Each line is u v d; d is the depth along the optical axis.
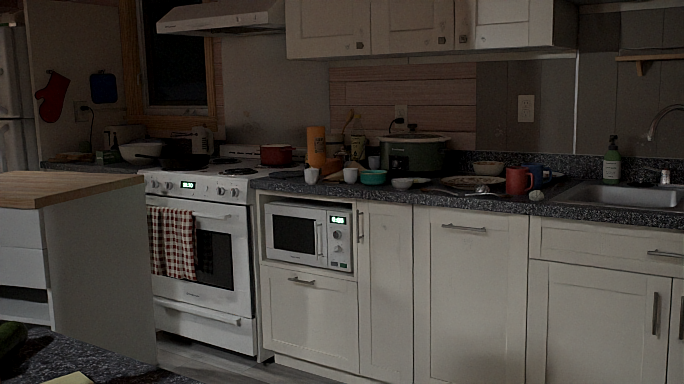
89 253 2.636
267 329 2.976
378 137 2.871
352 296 2.671
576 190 2.365
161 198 3.160
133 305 2.915
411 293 2.506
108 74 4.082
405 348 2.560
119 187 2.798
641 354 2.062
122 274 2.836
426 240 2.434
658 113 2.269
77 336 2.586
